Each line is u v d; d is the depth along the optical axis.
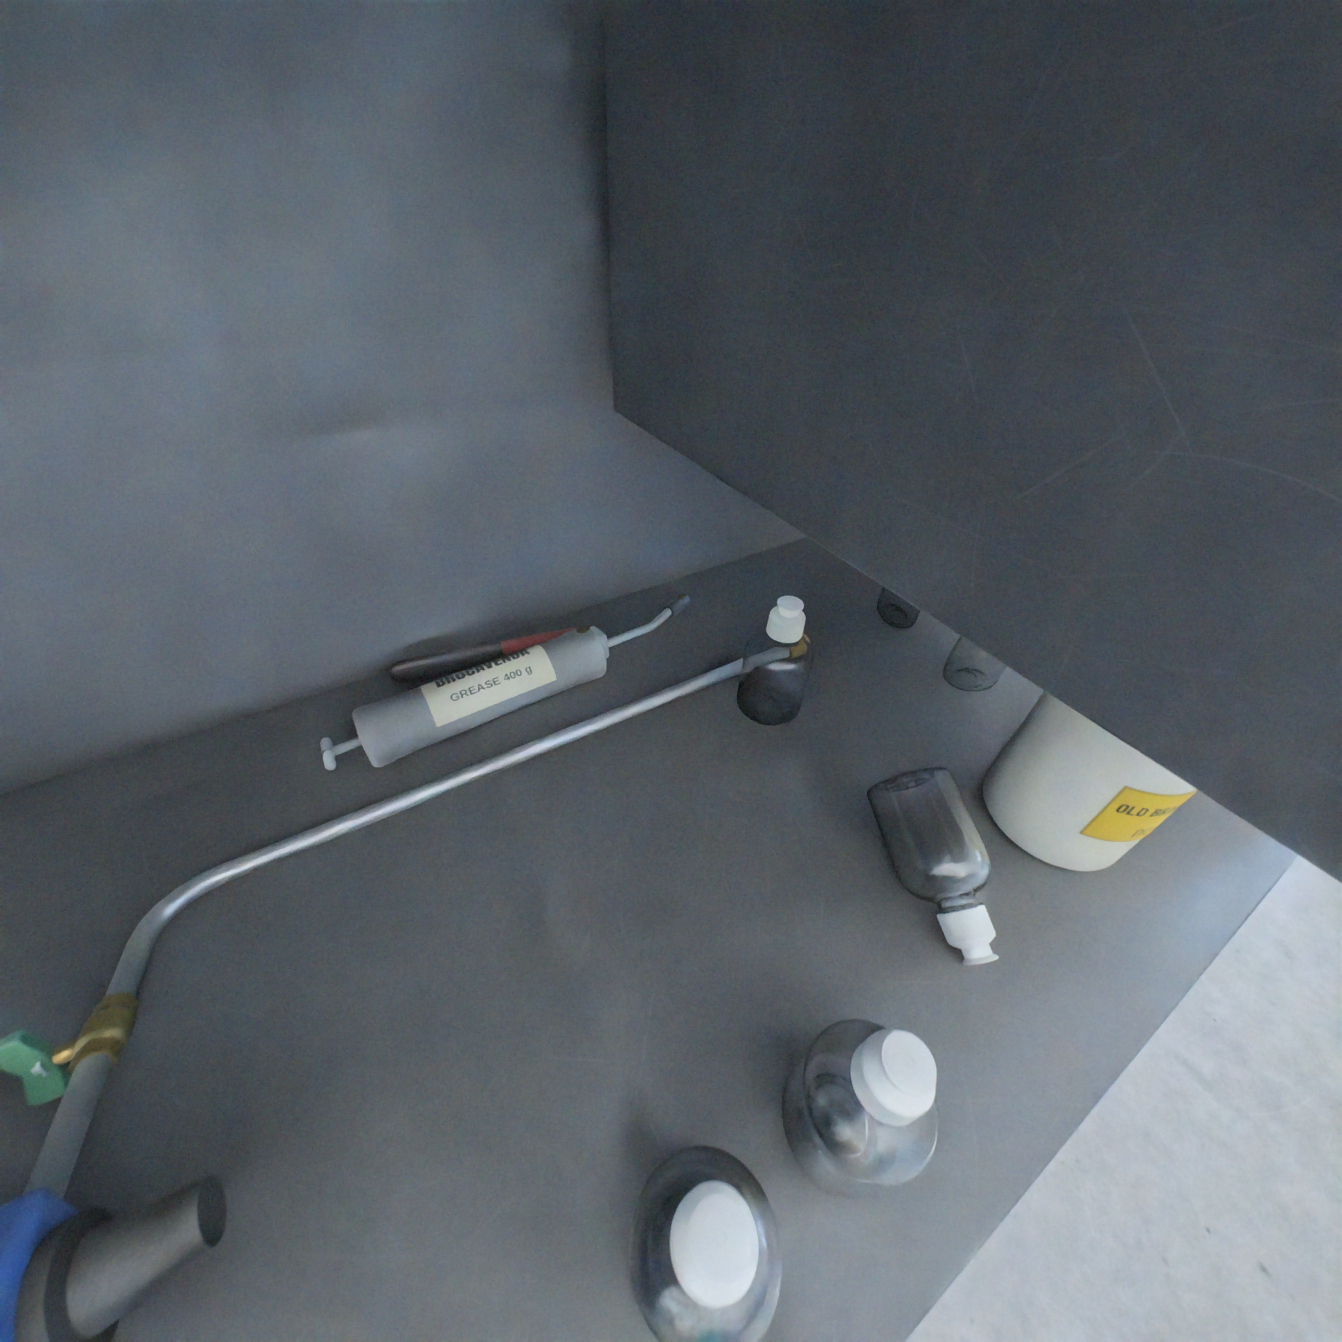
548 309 0.505
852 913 0.415
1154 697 0.218
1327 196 0.147
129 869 0.423
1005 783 0.459
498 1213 0.291
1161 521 0.199
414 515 0.549
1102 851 0.422
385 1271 0.275
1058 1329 0.378
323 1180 0.299
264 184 0.371
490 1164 0.305
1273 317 0.161
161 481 0.432
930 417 0.260
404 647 0.629
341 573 0.545
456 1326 0.263
